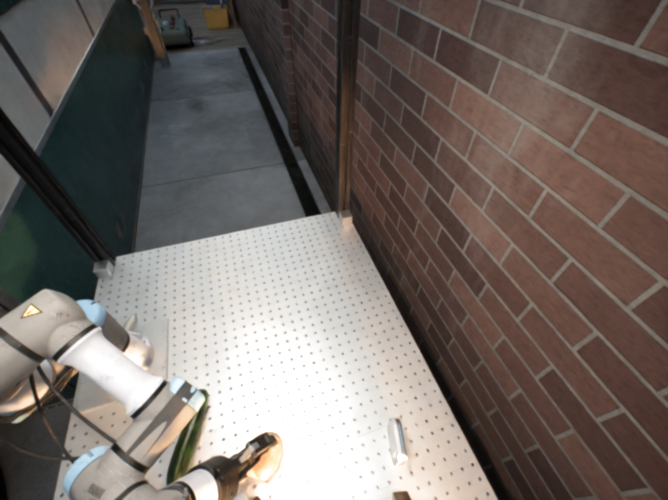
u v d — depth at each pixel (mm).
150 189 2371
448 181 872
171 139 2850
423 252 1101
